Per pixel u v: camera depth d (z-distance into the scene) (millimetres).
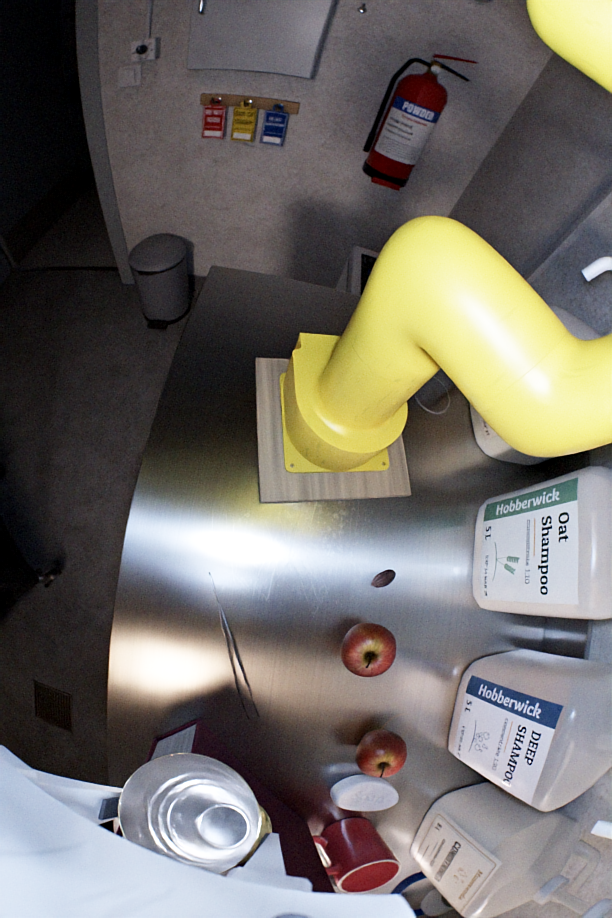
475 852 159
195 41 321
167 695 286
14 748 699
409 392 248
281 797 265
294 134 715
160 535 337
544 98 316
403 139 584
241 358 417
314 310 465
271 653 324
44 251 1406
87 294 1377
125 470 1195
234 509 362
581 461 399
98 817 54
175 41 338
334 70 473
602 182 282
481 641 372
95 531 1105
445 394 470
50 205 1340
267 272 1365
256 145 762
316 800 270
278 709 305
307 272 1343
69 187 1415
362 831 233
